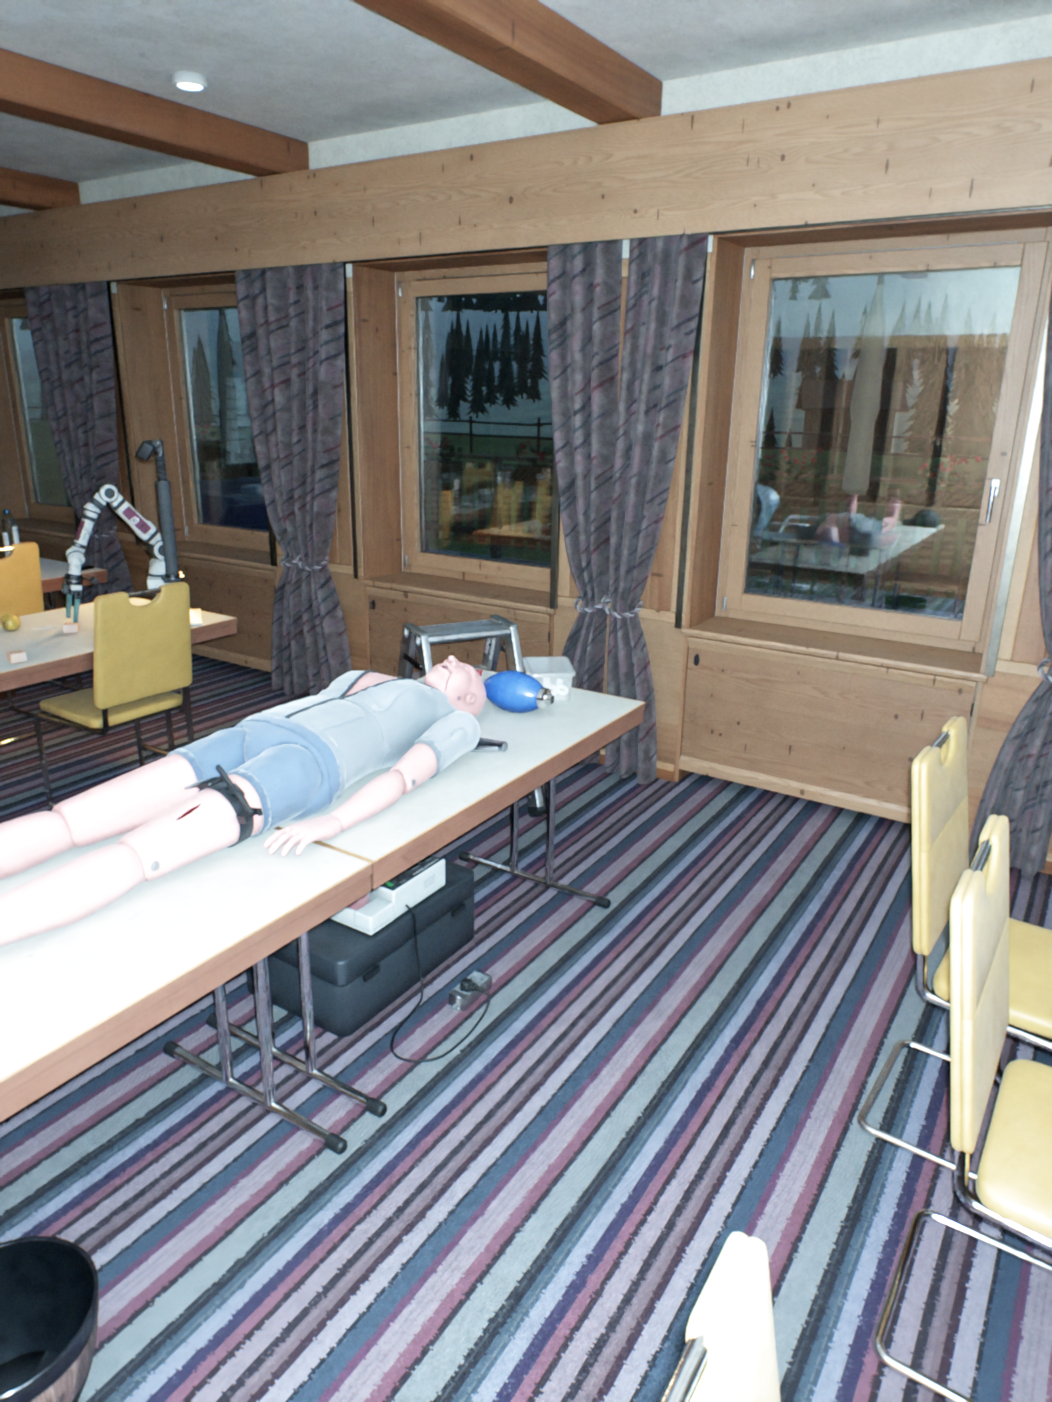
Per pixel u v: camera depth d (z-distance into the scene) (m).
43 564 5.128
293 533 4.978
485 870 3.433
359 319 4.588
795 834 3.755
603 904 3.176
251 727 2.185
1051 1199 1.481
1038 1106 1.676
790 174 3.184
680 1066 2.445
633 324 3.660
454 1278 1.850
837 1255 1.912
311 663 5.128
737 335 3.887
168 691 3.903
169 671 3.704
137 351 5.625
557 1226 1.969
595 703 2.960
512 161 3.720
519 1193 2.049
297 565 5.042
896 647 3.766
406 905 2.675
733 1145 2.189
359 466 4.799
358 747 2.201
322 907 1.837
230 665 5.934
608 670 4.109
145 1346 1.709
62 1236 1.927
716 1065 2.450
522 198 3.737
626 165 3.479
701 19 2.931
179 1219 1.971
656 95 3.483
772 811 3.961
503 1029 2.576
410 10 2.486
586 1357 1.702
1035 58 2.749
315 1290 1.820
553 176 3.644
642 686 4.060
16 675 3.231
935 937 2.059
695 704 4.103
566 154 3.593
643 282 3.645
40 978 1.541
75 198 5.406
